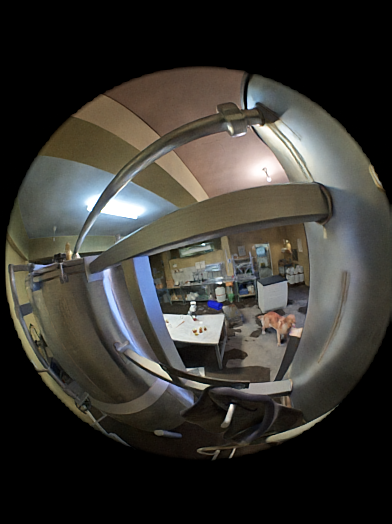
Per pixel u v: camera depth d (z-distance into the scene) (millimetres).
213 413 96
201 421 81
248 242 6570
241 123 75
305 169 68
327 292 83
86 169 492
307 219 81
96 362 230
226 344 2101
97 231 2136
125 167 155
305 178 78
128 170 160
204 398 115
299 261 4050
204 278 5326
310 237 127
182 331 1804
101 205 230
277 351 1418
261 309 3119
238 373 1253
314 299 121
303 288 3359
